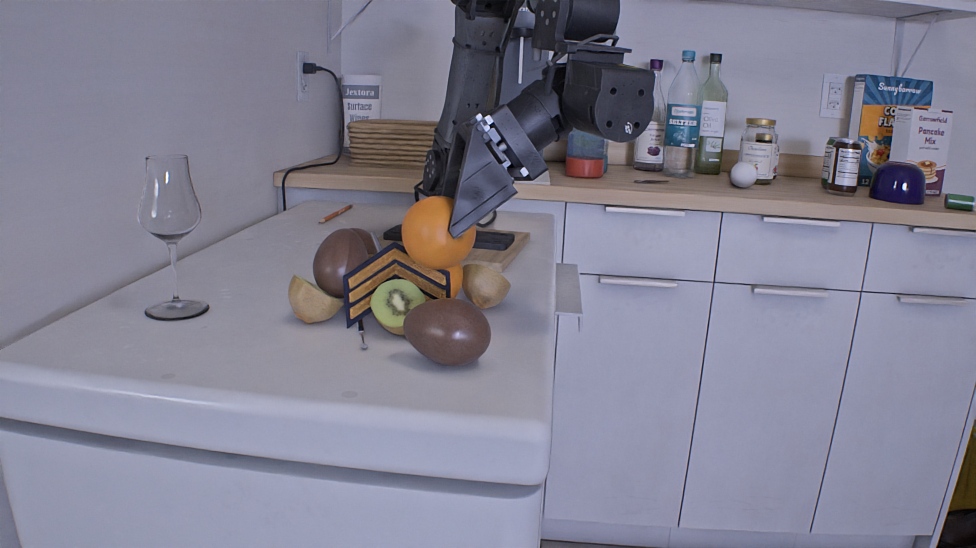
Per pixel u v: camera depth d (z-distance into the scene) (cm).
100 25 82.6
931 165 152.9
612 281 141.9
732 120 177.5
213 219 119.0
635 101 58.9
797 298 141.0
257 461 55.7
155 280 81.7
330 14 170.5
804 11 168.7
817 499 152.5
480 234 103.6
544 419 52.3
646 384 149.0
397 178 141.3
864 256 137.4
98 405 54.4
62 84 76.7
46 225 76.1
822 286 139.8
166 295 76.3
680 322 144.8
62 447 56.0
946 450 145.8
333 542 55.1
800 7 166.9
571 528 167.7
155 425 54.2
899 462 147.6
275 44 139.6
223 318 70.0
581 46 60.1
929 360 141.2
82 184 82.4
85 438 56.8
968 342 139.3
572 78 61.2
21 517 58.8
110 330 64.8
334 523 54.6
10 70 67.7
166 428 54.1
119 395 54.0
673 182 152.6
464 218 62.0
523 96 64.9
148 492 56.0
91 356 58.4
